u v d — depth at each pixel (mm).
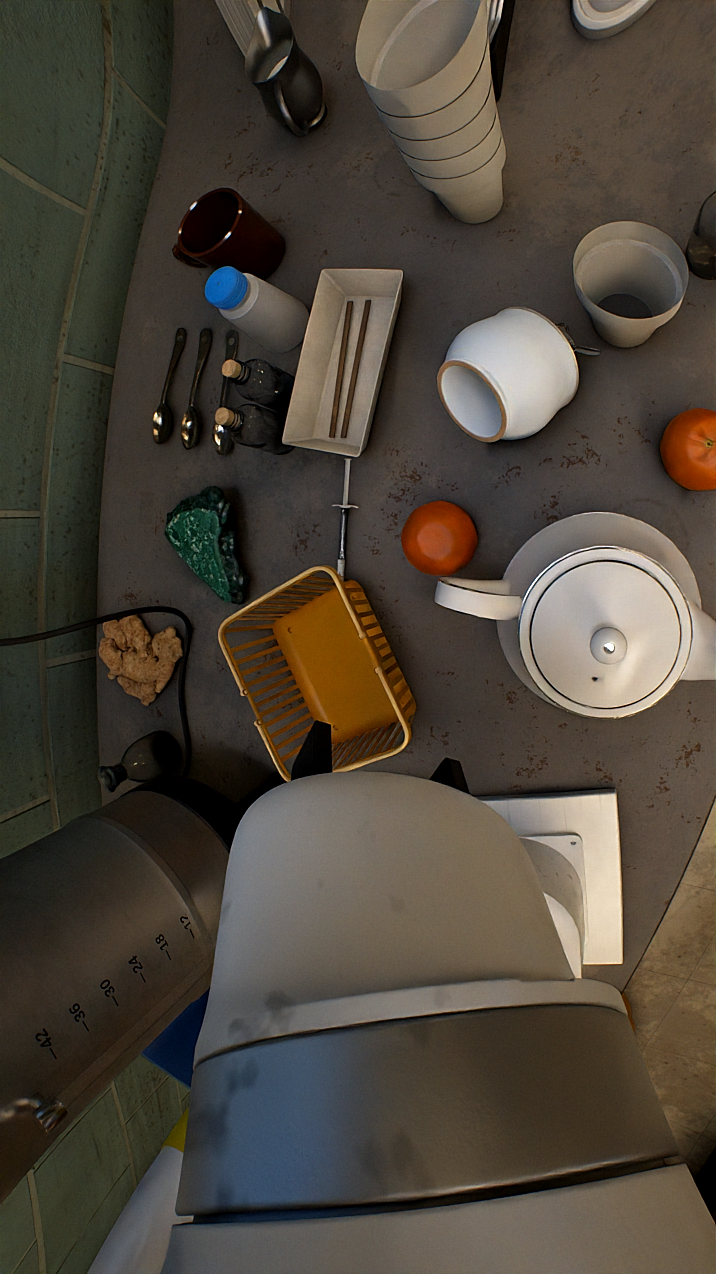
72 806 696
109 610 640
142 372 557
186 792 470
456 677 457
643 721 393
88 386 571
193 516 508
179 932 359
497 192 331
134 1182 966
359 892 77
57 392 535
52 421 542
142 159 499
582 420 375
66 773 677
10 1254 661
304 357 433
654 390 346
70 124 409
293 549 507
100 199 475
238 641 555
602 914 420
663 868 400
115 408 584
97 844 373
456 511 394
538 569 311
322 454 476
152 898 357
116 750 682
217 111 453
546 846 427
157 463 566
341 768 428
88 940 300
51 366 513
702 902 1033
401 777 105
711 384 325
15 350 462
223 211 413
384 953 68
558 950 83
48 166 405
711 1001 1040
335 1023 53
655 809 398
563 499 393
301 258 449
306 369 440
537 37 312
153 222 518
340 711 511
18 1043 224
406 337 422
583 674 268
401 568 463
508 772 450
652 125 293
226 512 490
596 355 360
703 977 1046
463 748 465
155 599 600
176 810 444
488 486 417
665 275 280
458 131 245
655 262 279
